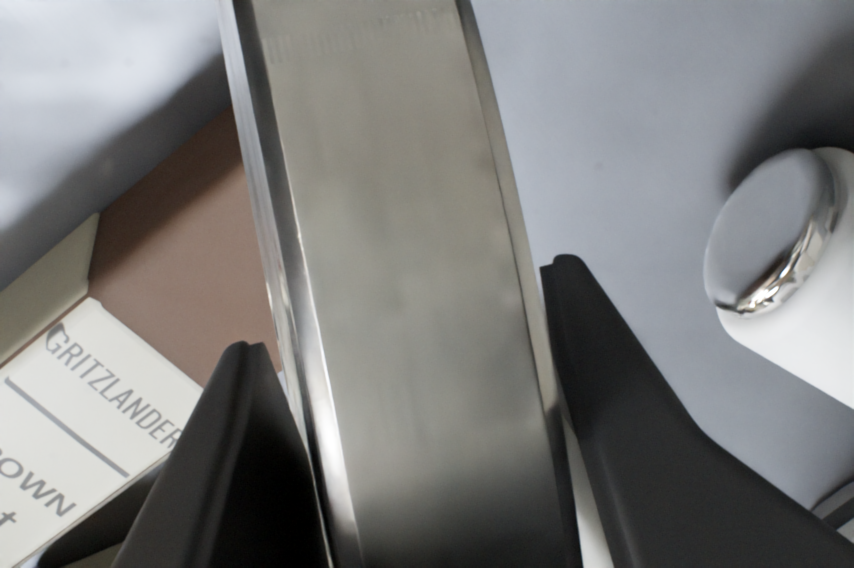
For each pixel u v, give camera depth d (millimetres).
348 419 92
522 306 93
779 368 323
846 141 293
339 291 92
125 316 274
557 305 111
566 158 293
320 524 123
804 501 345
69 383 281
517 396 93
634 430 93
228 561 99
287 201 93
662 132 290
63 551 344
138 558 97
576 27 278
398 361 92
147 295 272
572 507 95
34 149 287
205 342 278
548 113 287
